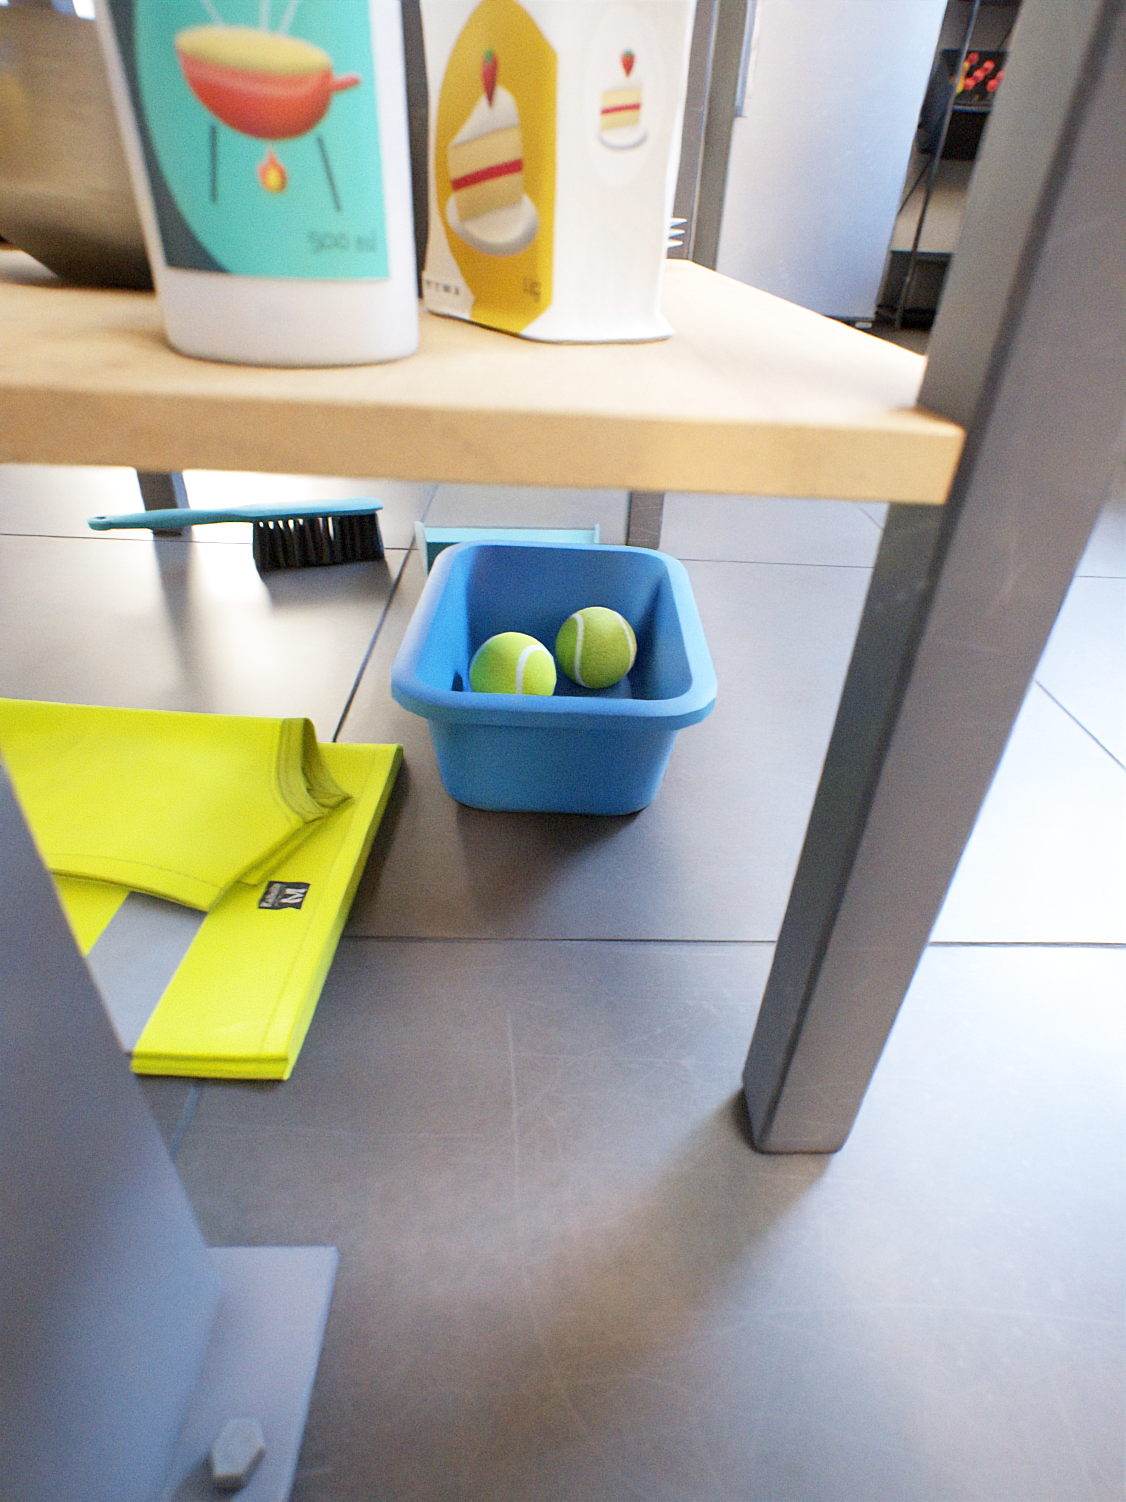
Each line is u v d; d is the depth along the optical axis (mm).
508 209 268
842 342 322
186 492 950
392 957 442
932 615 215
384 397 188
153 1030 386
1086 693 742
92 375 191
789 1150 355
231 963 422
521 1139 360
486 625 711
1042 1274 325
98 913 445
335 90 186
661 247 280
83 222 304
